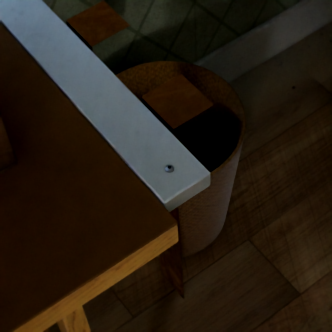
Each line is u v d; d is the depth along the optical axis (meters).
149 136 0.664
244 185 1.523
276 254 1.428
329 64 1.701
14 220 0.623
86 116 0.682
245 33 1.603
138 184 0.638
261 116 1.623
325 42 1.741
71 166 0.652
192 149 1.492
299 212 1.480
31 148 0.665
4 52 0.736
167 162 0.647
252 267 1.415
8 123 0.683
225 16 1.525
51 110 0.689
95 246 0.605
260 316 1.357
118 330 1.354
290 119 1.615
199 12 1.463
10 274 0.594
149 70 1.344
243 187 1.520
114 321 1.365
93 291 0.606
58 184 0.642
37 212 0.626
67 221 0.620
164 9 1.392
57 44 0.735
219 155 1.438
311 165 1.543
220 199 1.303
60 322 0.710
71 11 1.246
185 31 1.477
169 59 1.506
